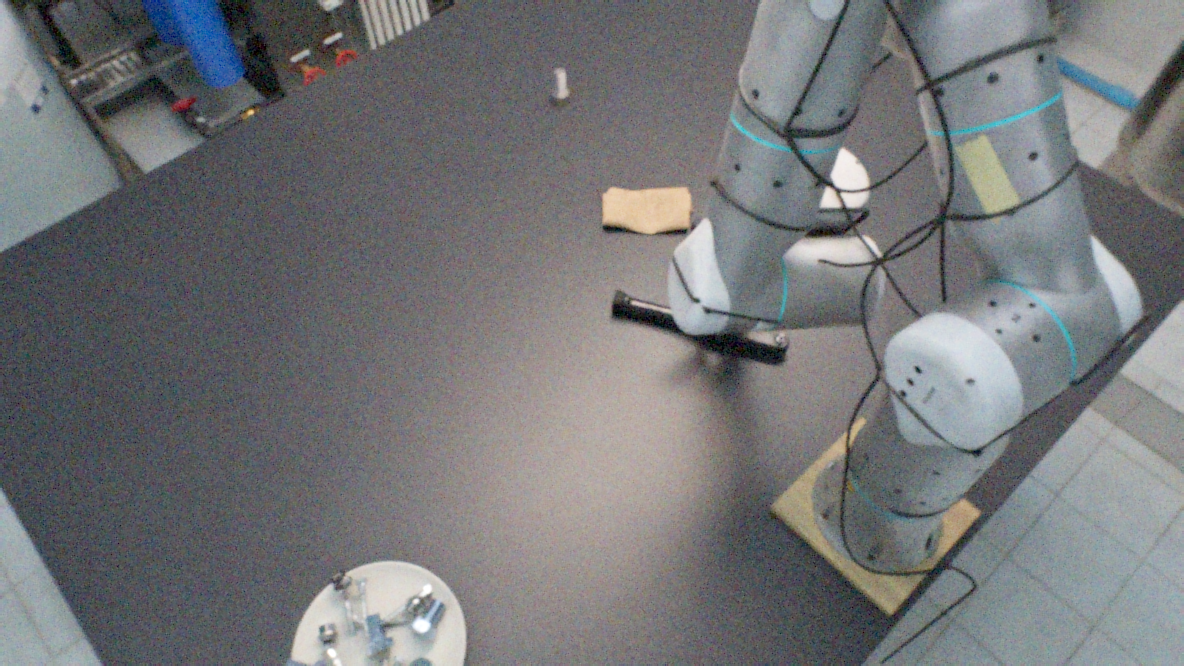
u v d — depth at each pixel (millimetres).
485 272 1302
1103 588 1840
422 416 1169
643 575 1043
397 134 1469
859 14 645
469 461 1131
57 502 1110
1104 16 2490
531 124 1477
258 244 1341
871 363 1202
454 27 1624
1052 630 1794
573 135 1460
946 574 1861
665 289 1279
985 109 666
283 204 1386
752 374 1196
